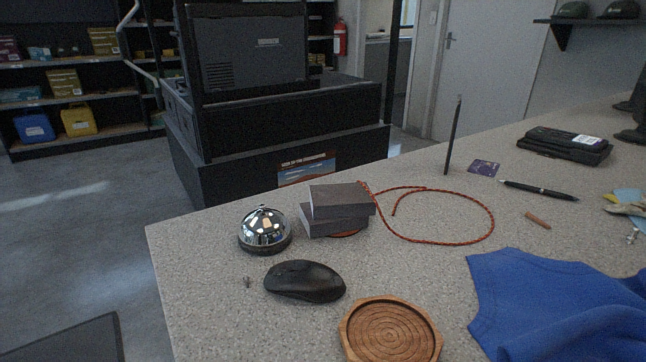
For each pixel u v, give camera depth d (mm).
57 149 3385
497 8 2699
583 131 940
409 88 3643
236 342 355
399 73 5270
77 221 2292
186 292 420
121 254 1967
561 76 2390
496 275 419
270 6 1740
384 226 541
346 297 408
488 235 510
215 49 1684
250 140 1883
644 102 815
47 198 2591
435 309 389
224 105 1730
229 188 1866
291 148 1974
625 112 1102
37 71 3307
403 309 378
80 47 3404
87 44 3424
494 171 716
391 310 377
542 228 529
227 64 1743
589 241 498
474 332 356
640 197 588
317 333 363
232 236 524
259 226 474
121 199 2557
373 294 412
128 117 3875
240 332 366
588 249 481
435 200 613
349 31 4299
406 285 424
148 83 3570
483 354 338
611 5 1933
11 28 3095
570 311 378
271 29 1789
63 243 2072
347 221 514
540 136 800
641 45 1994
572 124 998
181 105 1895
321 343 352
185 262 471
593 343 338
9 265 1896
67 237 2128
